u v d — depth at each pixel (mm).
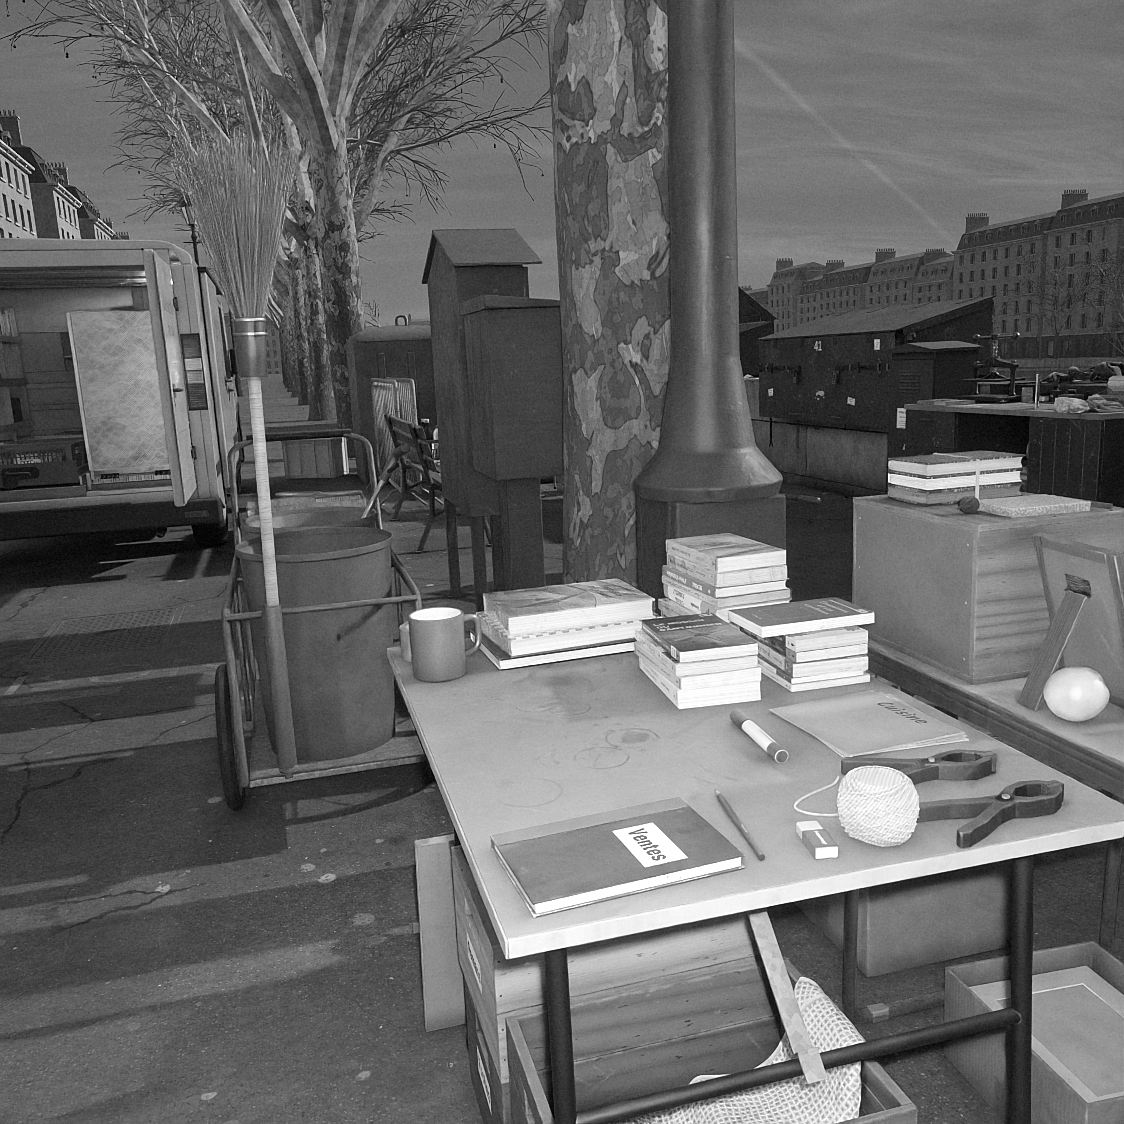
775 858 915
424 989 1771
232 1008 1902
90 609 5247
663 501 2198
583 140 2782
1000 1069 1540
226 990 1958
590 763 1146
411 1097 1650
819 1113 1219
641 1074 1360
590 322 2878
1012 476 1503
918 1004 1796
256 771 2503
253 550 2665
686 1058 1375
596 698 1362
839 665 1359
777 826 975
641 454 2890
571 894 843
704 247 2110
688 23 2037
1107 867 1862
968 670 1356
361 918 2186
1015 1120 1089
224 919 2211
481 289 4166
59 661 4304
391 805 2737
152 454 6015
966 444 5679
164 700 3718
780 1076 996
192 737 3325
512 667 1508
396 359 10055
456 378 4337
